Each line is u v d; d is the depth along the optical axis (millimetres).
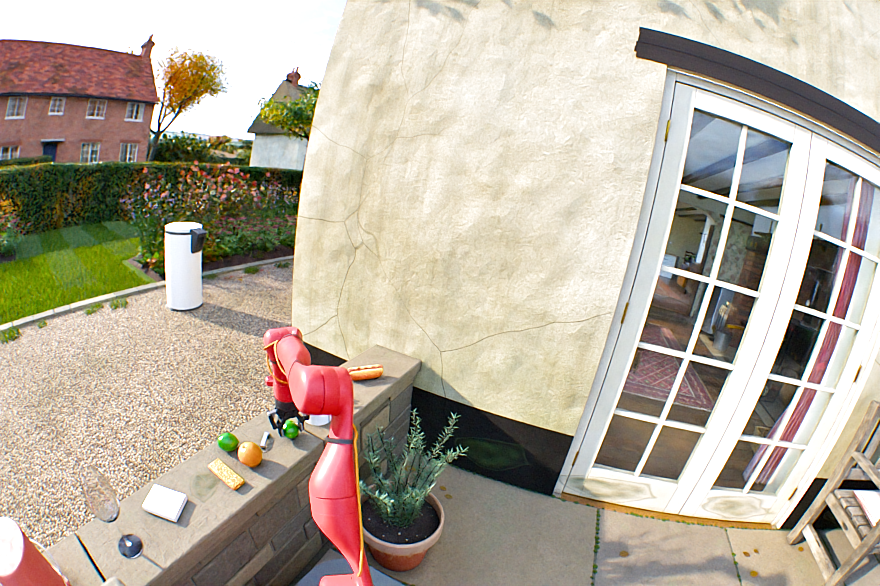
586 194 1340
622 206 1317
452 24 1311
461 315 1552
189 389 1449
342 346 1745
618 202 1317
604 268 1377
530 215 1404
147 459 907
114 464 765
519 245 1437
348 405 590
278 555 777
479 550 1232
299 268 1725
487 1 1257
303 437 934
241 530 630
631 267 1385
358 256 1620
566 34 1223
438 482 1582
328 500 505
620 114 1248
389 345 1670
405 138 1460
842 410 1235
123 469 779
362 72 1445
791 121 1102
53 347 1015
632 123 1245
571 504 1588
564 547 1310
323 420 1017
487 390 1593
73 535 224
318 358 1805
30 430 494
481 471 1694
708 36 1087
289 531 839
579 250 1387
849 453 1120
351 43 1428
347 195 1576
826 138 1073
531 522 1437
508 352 1534
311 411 548
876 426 1075
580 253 1388
